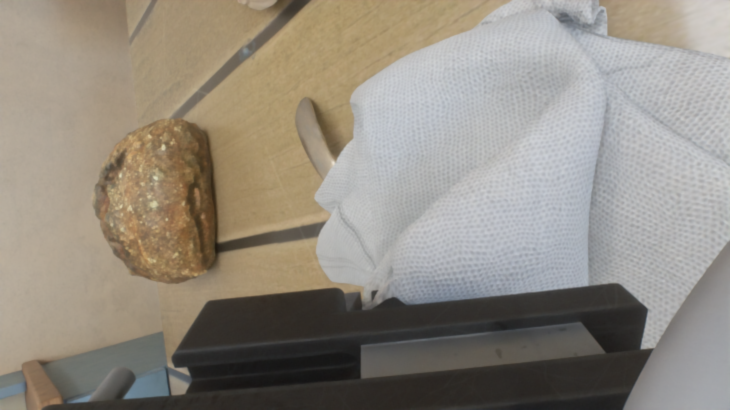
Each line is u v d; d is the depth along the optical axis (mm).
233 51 334
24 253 892
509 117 143
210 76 369
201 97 386
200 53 381
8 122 911
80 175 1001
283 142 289
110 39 1112
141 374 660
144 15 495
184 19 405
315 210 267
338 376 72
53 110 982
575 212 116
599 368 54
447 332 67
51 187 952
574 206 115
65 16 1037
